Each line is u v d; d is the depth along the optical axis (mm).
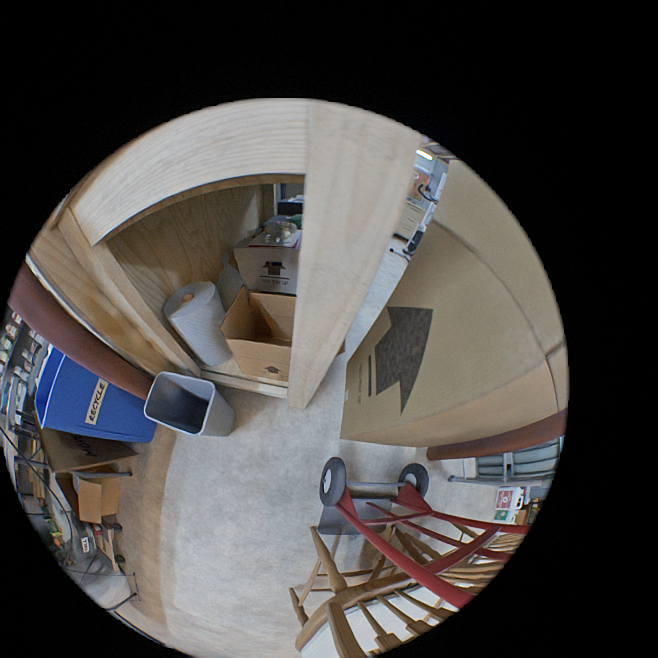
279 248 582
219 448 688
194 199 317
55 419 163
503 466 213
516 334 50
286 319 591
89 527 234
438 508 512
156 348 463
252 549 506
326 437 710
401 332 349
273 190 694
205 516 561
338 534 529
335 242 123
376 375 472
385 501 576
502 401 97
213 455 675
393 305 393
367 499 545
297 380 467
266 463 668
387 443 624
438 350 212
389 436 455
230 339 427
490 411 132
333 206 87
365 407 509
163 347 445
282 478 644
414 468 525
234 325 473
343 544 508
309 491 621
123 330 322
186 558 446
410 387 293
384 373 422
